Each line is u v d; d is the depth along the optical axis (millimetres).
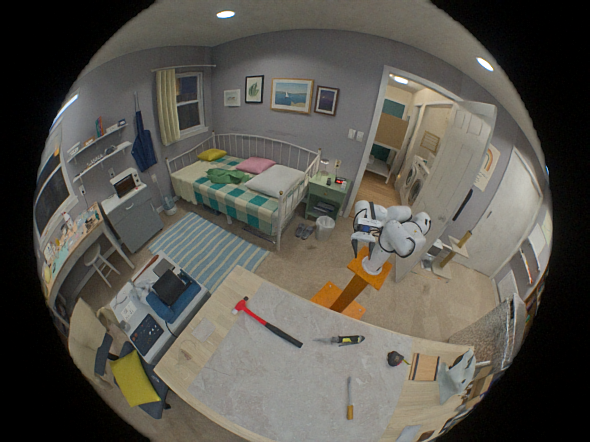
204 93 1963
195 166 2150
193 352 484
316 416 344
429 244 1215
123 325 439
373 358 526
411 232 668
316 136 1934
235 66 1663
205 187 1820
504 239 1200
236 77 1777
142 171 1632
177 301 598
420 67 888
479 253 1577
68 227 695
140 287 591
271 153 2357
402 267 1622
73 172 642
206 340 537
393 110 3714
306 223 2271
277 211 1630
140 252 1576
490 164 973
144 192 1460
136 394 278
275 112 1941
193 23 607
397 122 2619
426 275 1731
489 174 1038
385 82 1189
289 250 1907
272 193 1701
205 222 2092
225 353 513
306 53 1304
